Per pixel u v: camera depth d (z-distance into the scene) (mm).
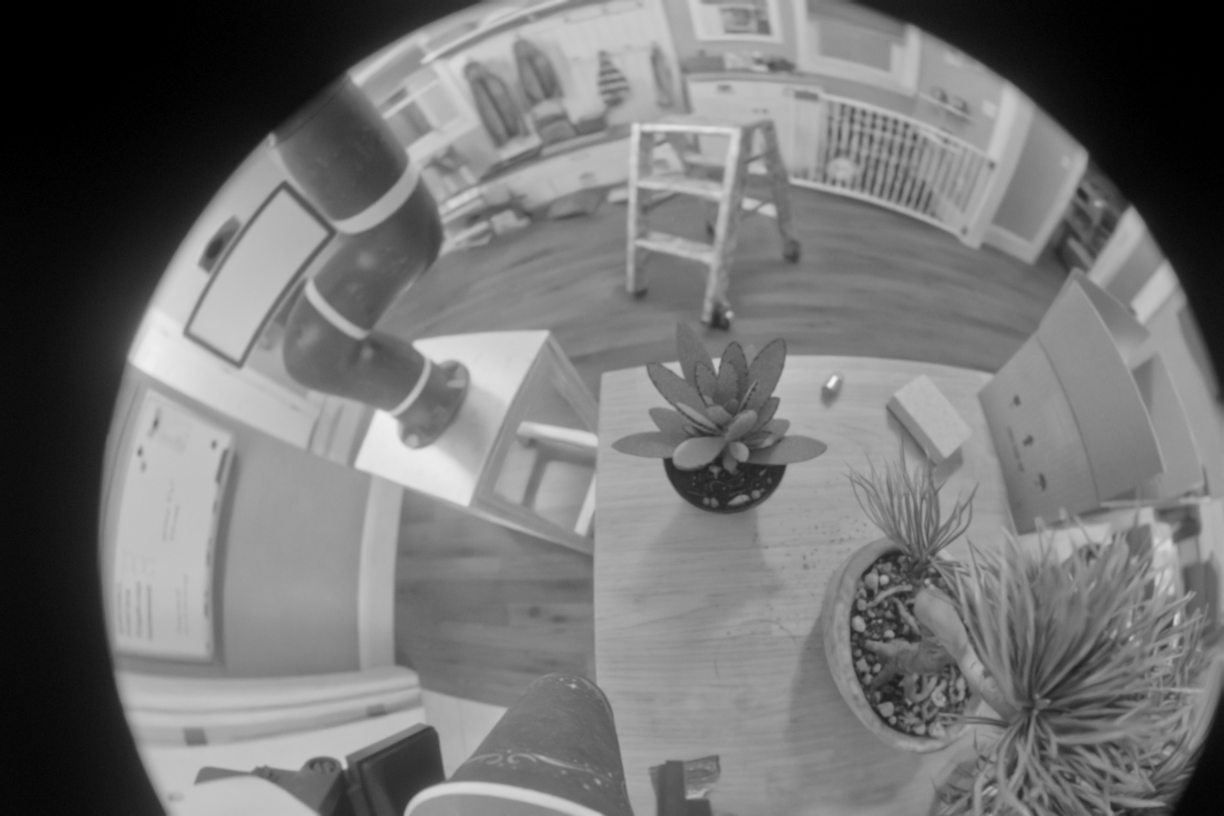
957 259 1103
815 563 282
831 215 1265
